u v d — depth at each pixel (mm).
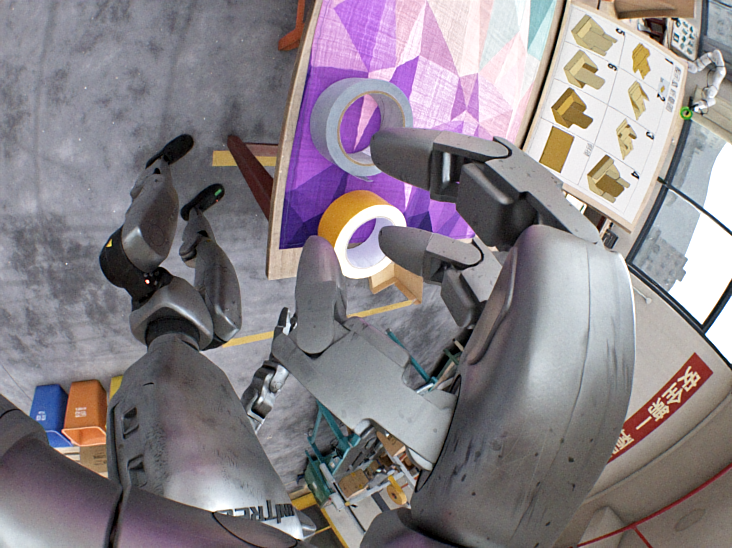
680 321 1503
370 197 349
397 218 364
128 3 359
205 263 600
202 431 213
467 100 361
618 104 348
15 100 266
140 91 584
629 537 1254
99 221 726
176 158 777
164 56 560
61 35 269
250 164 588
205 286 534
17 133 332
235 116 836
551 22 323
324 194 343
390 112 292
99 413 894
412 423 62
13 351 593
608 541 1389
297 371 73
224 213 1039
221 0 533
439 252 134
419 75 300
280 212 326
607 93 352
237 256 1188
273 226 332
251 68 754
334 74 252
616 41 281
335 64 245
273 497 222
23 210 472
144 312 327
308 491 5469
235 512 163
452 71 316
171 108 686
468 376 62
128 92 559
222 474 186
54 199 557
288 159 291
